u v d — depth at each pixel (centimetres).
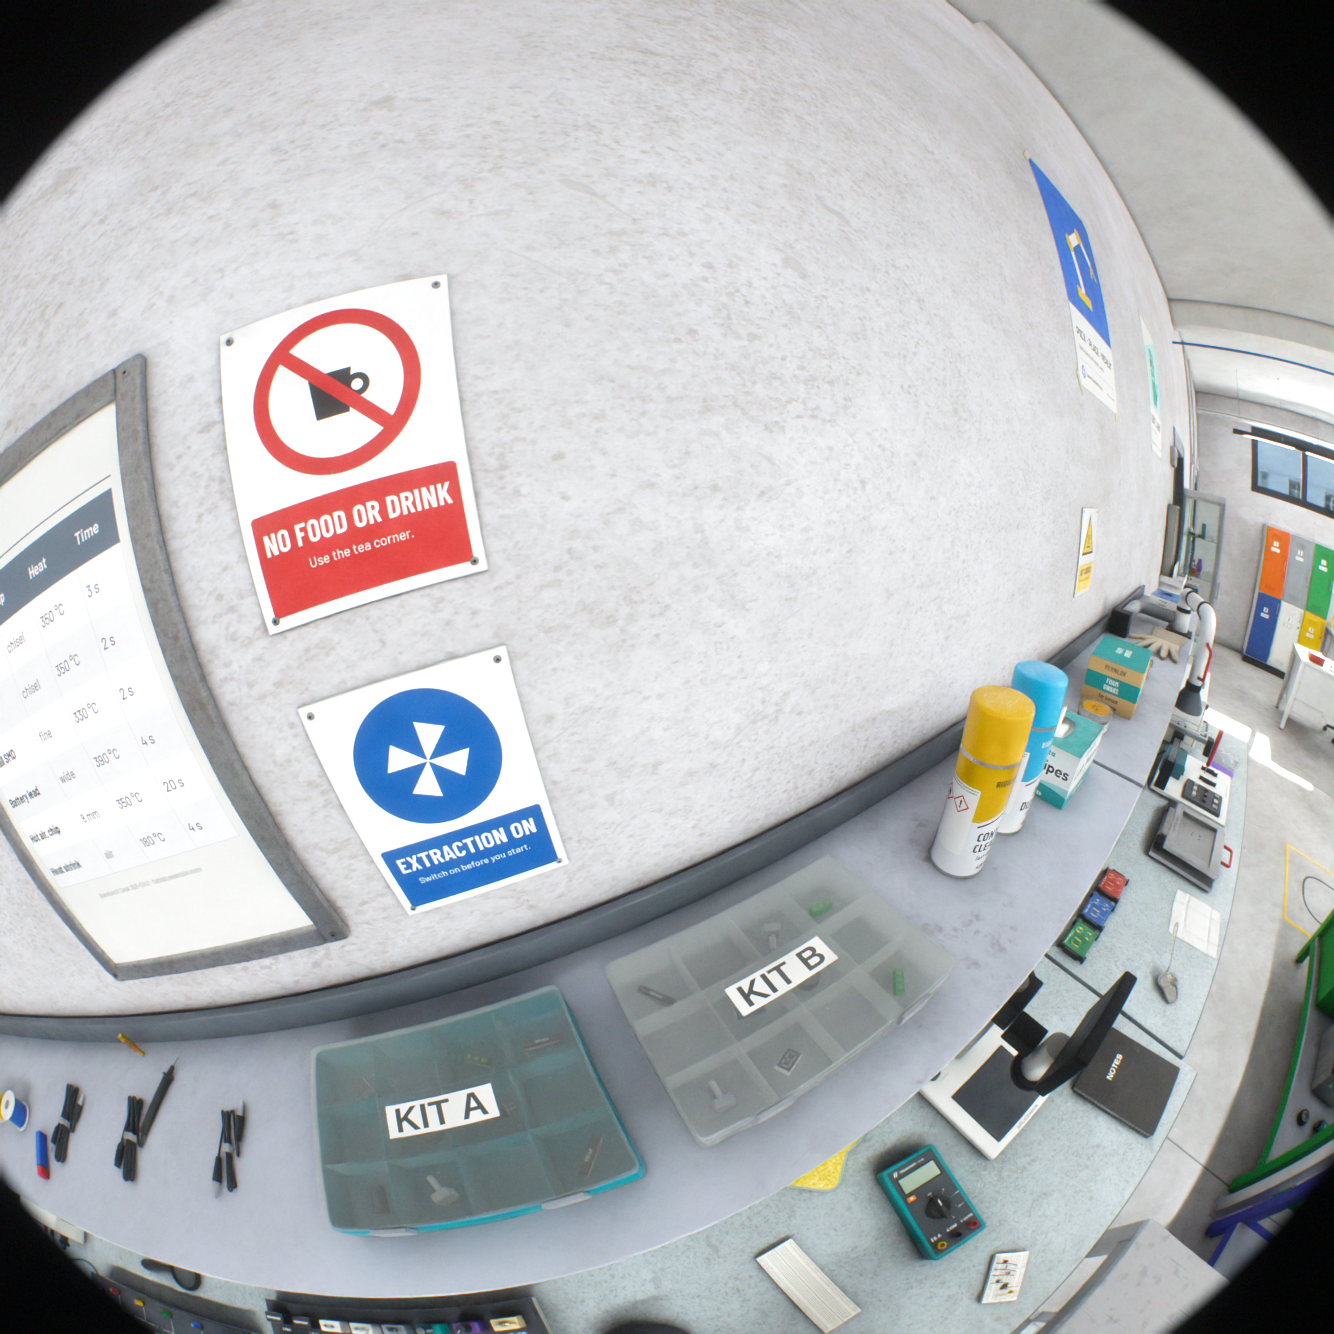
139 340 10.0
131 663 16.9
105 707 16.2
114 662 16.0
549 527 28.2
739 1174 19.7
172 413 13.9
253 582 20.6
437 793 30.5
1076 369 52.8
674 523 31.8
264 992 28.2
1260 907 79.2
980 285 36.0
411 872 31.5
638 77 14.3
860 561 41.0
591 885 40.3
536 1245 14.7
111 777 17.2
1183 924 49.0
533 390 24.4
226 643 20.8
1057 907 32.9
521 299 21.5
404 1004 33.2
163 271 8.5
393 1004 32.7
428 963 35.5
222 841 23.2
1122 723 56.3
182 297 10.5
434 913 34.0
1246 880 96.6
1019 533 54.6
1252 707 205.4
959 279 34.3
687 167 20.4
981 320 37.9
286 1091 22.1
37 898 12.5
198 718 20.0
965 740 36.8
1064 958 57.9
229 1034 25.0
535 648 30.7
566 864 38.2
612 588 31.6
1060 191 36.4
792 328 29.6
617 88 14.6
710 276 25.4
